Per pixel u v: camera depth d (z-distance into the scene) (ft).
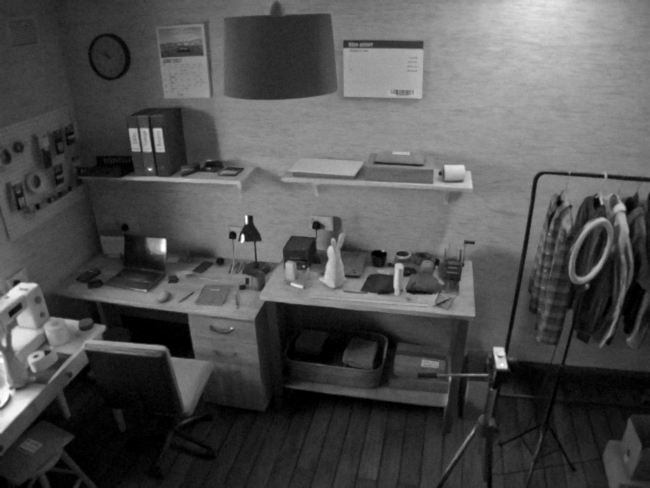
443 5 8.138
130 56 9.742
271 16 4.084
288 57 3.846
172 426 9.386
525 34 8.037
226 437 9.785
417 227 10.012
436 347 10.189
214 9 8.993
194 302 9.630
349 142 9.568
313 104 9.397
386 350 10.022
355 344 10.440
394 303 8.676
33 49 9.178
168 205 11.073
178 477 8.869
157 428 9.966
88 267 10.998
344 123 9.428
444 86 8.728
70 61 10.064
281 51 3.821
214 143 10.185
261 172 10.239
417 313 8.506
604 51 7.848
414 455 9.238
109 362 7.672
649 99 7.990
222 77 9.541
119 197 11.274
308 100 9.384
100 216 11.630
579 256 8.670
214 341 9.700
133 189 11.096
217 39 9.233
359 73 8.891
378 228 10.209
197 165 9.981
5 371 7.180
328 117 9.445
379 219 10.120
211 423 10.099
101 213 11.586
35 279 9.882
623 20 7.572
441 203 9.686
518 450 9.188
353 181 8.853
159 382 7.755
